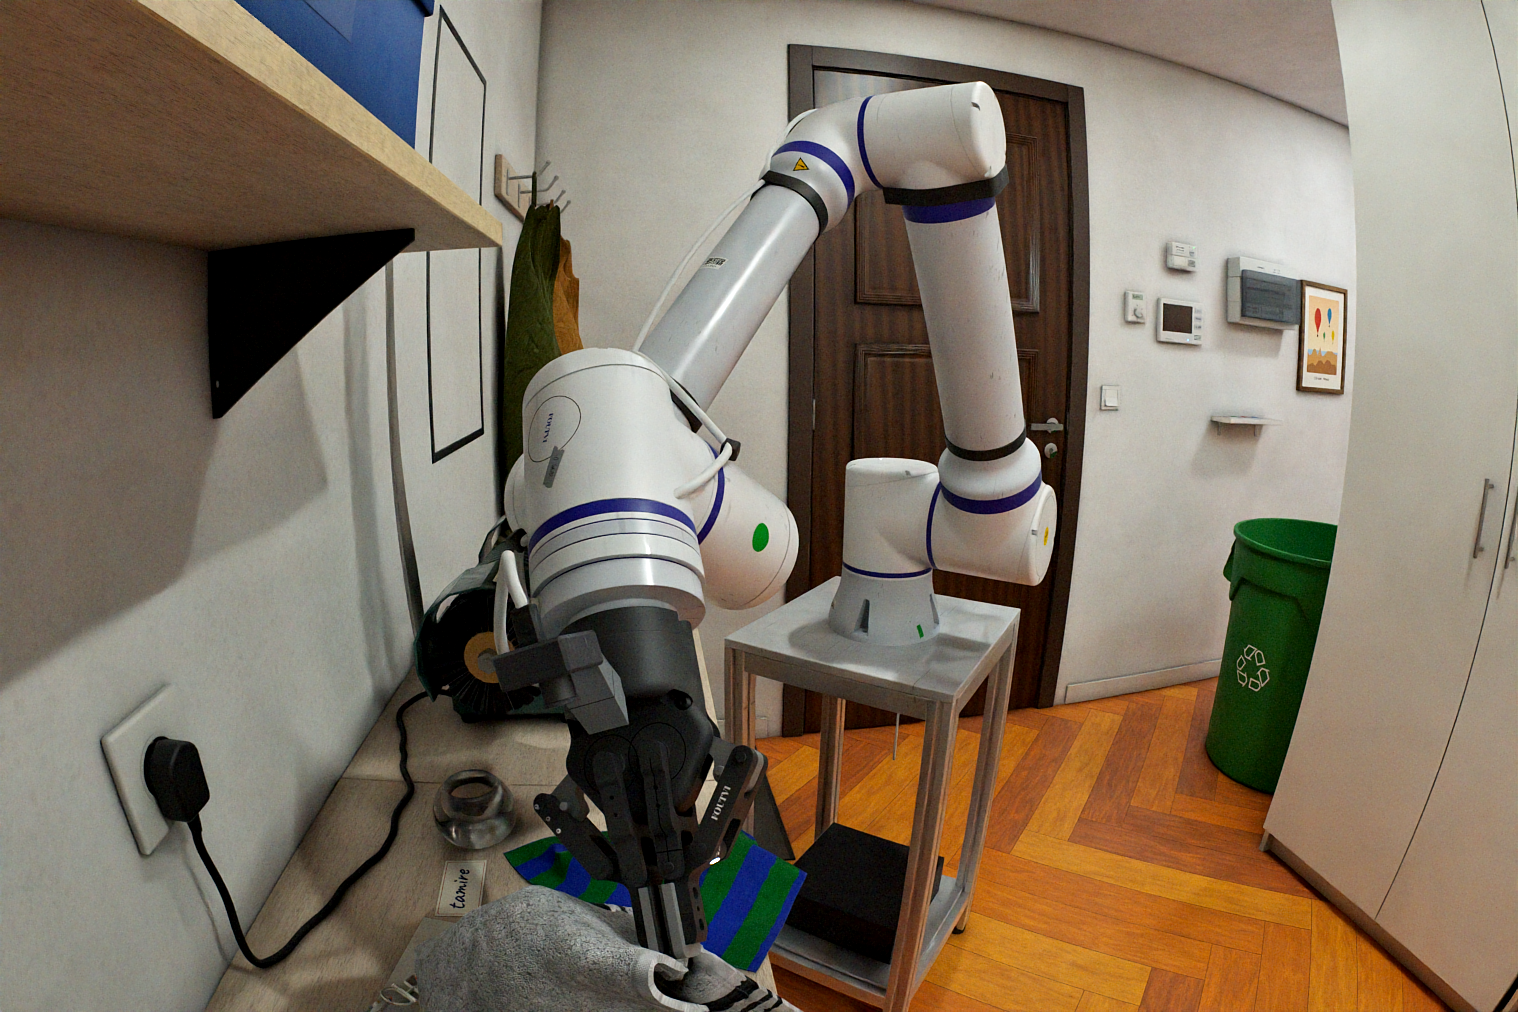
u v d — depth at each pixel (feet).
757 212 2.485
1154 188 7.386
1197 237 7.566
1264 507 8.400
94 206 0.822
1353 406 4.394
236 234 1.270
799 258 2.547
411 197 1.169
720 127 6.743
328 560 2.201
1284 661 5.806
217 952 1.209
